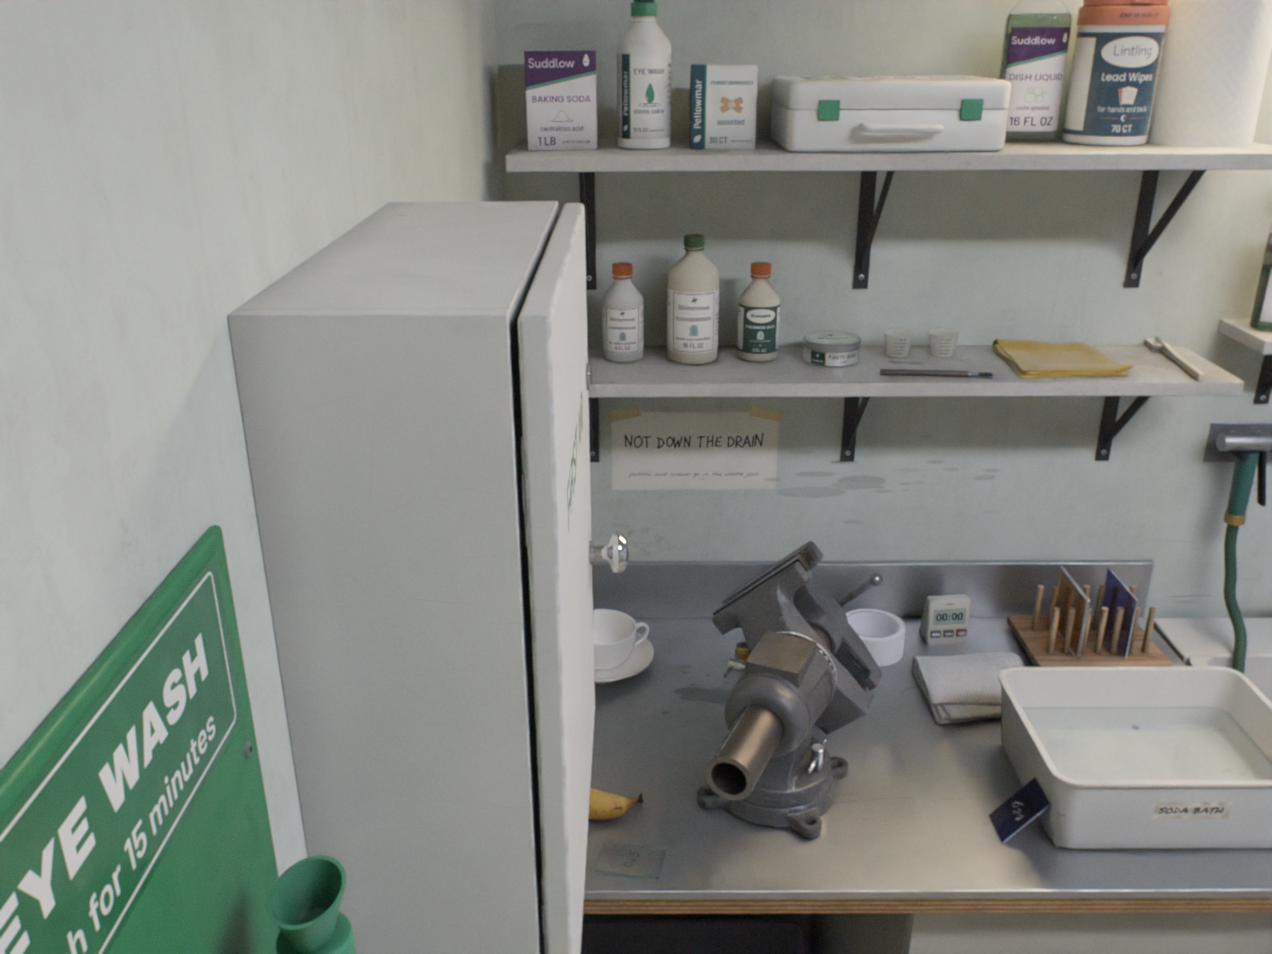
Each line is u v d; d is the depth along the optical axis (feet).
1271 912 4.268
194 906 1.484
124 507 1.327
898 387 4.851
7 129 1.081
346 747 1.960
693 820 4.431
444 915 2.109
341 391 1.704
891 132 4.300
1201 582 5.922
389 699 1.921
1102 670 4.795
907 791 4.594
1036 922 4.288
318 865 1.627
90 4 1.247
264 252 1.830
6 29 1.080
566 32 4.870
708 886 4.089
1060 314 5.357
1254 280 5.291
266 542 1.804
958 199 5.147
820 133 4.391
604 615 5.605
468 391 1.703
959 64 4.919
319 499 1.774
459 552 1.810
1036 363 5.029
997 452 5.635
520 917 2.111
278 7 1.905
